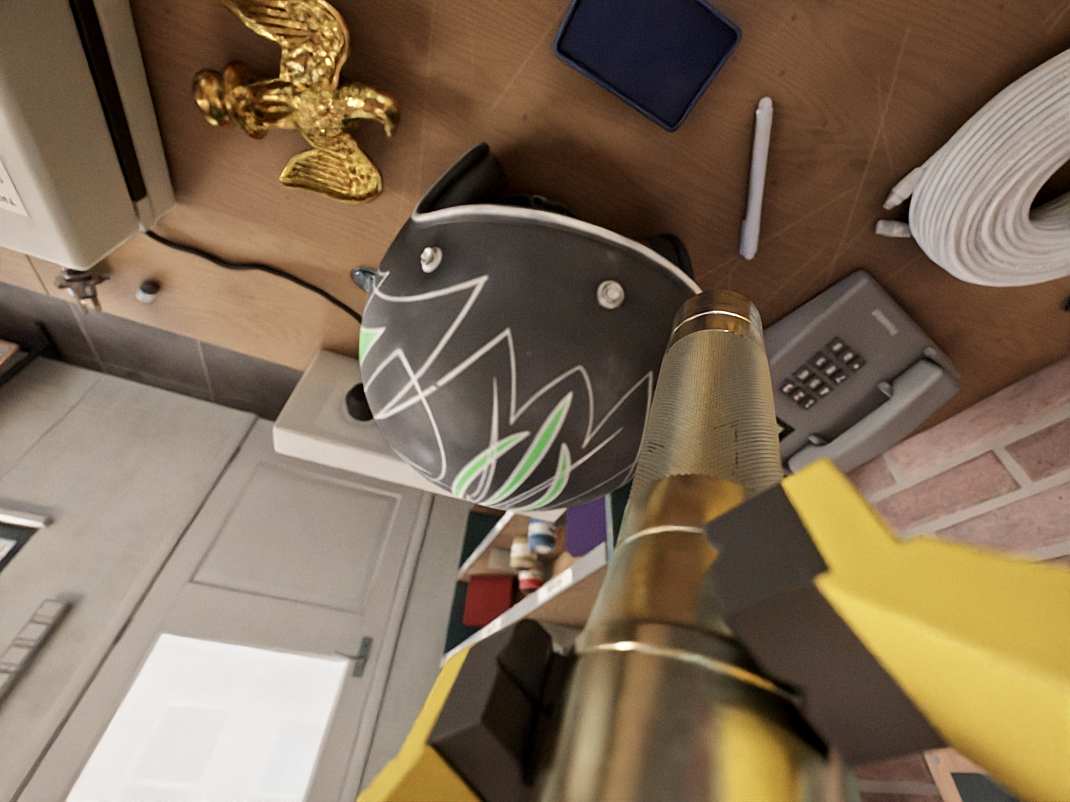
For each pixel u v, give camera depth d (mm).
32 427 1950
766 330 476
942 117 325
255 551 1978
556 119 348
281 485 2190
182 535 1910
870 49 300
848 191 369
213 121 331
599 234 213
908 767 497
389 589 2079
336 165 364
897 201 360
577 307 209
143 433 2099
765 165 351
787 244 408
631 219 403
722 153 356
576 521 1145
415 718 1819
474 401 224
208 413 2269
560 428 225
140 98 343
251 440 2267
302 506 2166
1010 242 336
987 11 281
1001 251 339
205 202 427
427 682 1910
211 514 2000
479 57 322
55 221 313
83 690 1532
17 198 300
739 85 321
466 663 60
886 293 425
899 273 420
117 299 531
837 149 347
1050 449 469
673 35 294
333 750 1672
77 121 300
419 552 2231
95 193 331
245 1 295
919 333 447
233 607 1825
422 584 2144
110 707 1532
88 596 1682
